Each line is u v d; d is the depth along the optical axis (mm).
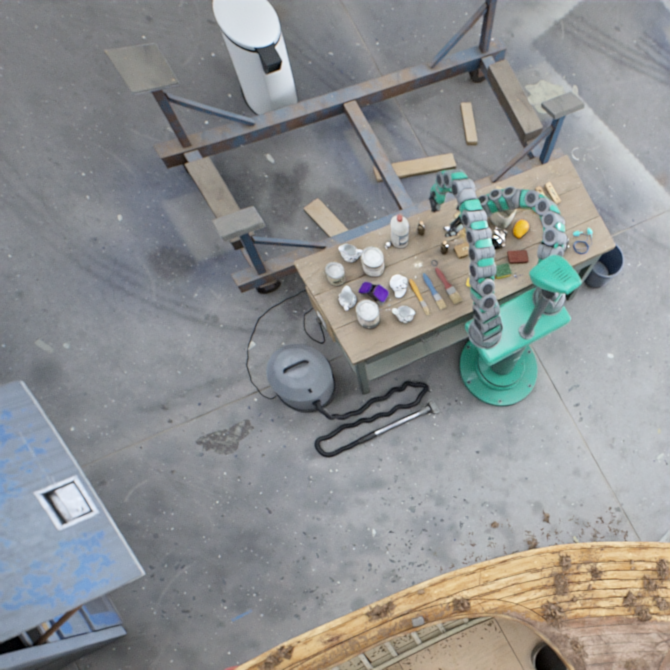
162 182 3951
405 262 3452
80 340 3756
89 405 3733
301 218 4137
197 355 3902
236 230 3224
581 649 3310
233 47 3634
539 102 4642
